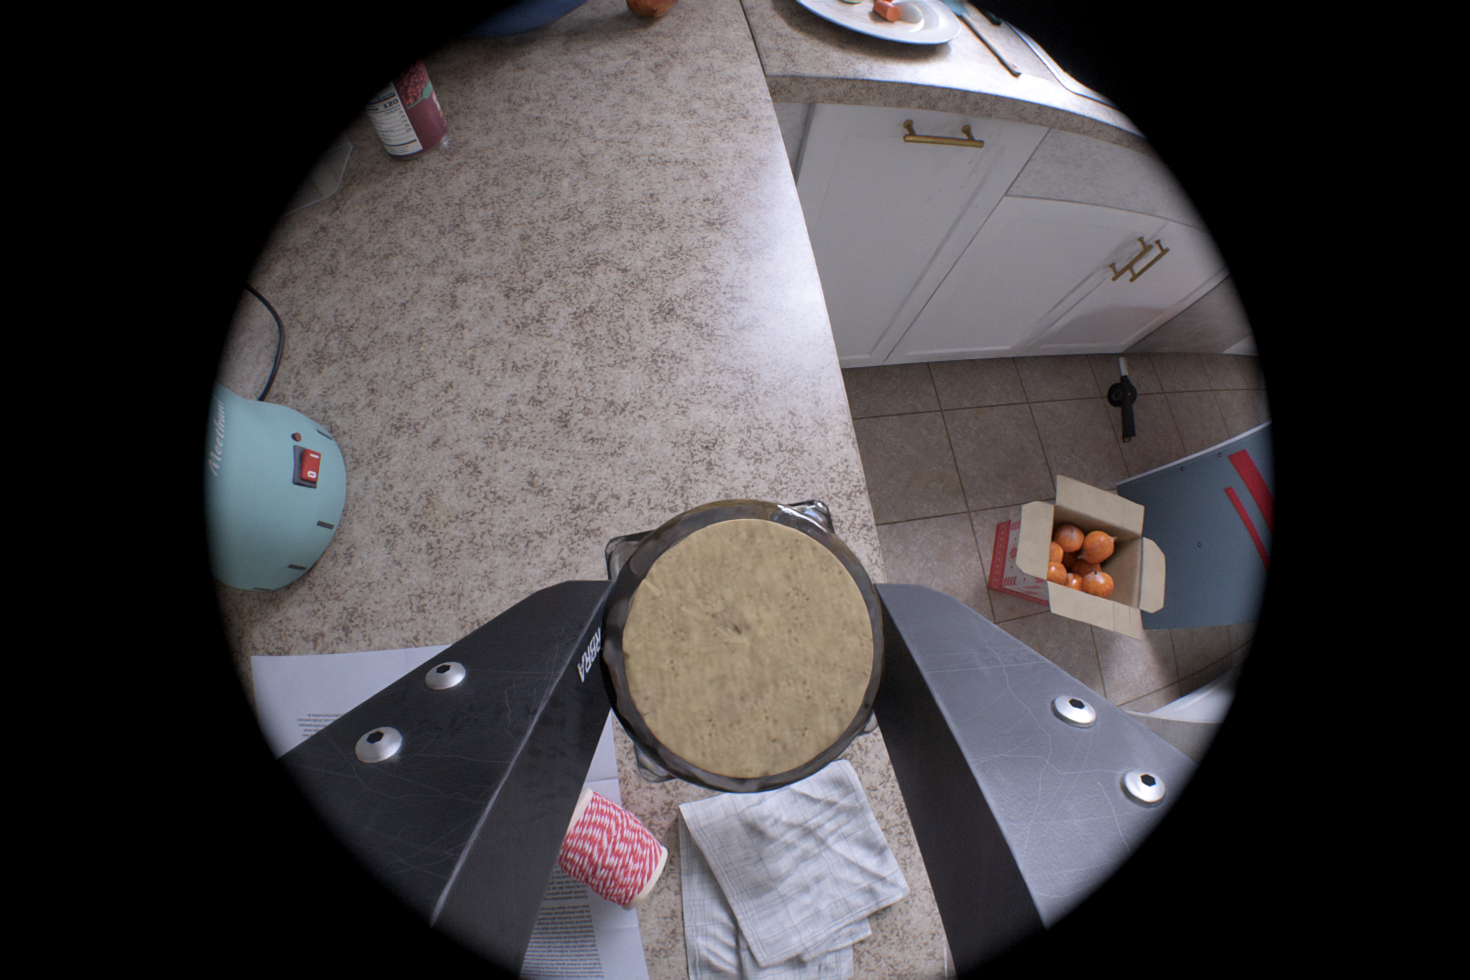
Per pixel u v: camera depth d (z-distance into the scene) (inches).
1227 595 40.21
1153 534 50.60
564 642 3.05
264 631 11.97
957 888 2.04
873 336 46.65
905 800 2.89
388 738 2.09
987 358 59.55
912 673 2.92
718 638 3.11
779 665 3.09
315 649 12.07
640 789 12.06
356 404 14.10
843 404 15.59
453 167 16.99
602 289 15.95
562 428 14.51
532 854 2.19
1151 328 50.58
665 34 20.33
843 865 11.71
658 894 11.36
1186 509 46.04
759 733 2.97
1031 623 50.81
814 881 11.54
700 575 3.21
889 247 34.13
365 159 16.91
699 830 11.24
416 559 13.07
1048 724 2.30
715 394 15.27
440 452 13.96
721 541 3.28
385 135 15.53
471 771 2.01
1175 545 47.48
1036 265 37.85
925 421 56.21
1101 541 43.93
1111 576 46.76
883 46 21.62
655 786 12.12
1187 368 63.48
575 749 2.92
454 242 16.01
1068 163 26.58
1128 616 41.24
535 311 15.51
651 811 11.93
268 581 11.36
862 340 47.13
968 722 2.36
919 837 2.60
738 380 15.48
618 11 20.81
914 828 2.70
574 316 15.58
